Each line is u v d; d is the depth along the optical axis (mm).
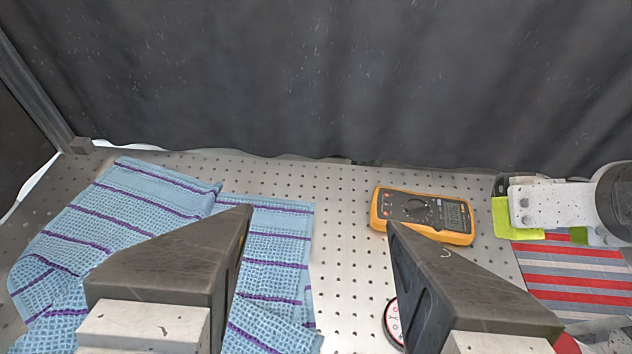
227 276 88
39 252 501
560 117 566
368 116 597
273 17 474
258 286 497
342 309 486
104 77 572
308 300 491
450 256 103
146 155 674
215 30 502
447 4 456
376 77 537
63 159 657
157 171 644
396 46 495
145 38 504
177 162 665
